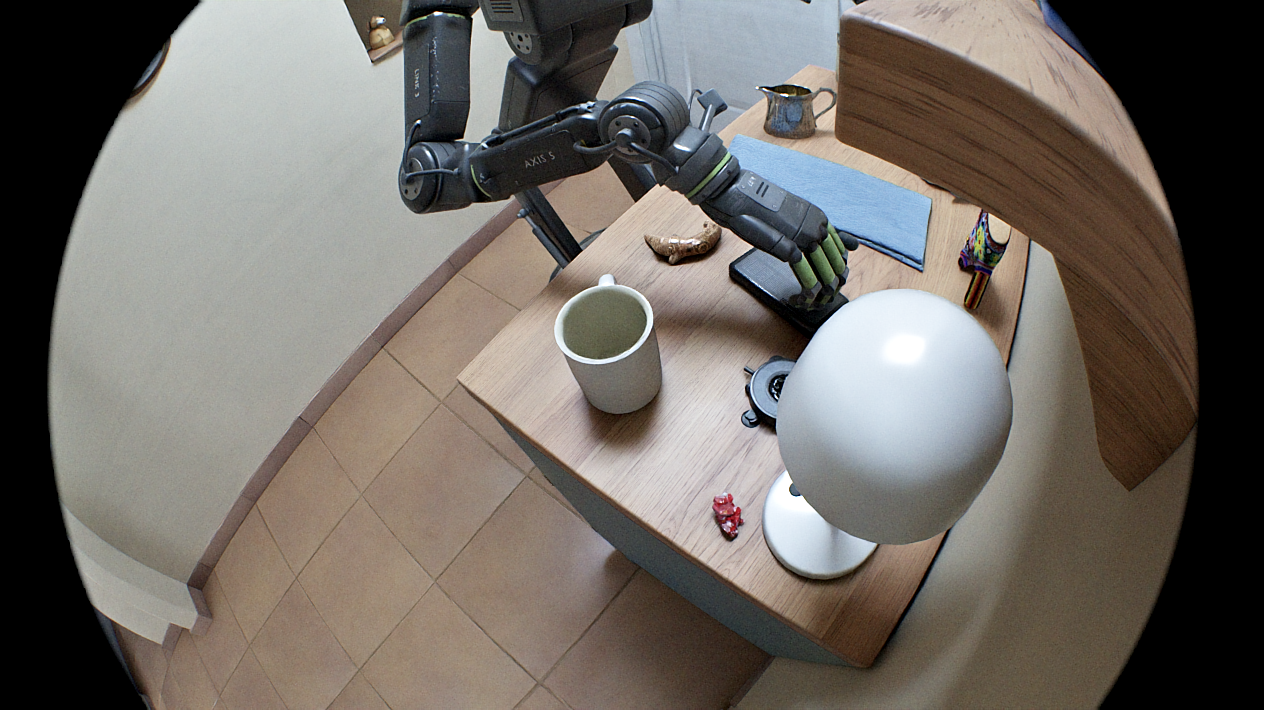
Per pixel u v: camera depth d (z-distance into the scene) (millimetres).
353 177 1246
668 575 749
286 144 997
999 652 161
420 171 489
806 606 357
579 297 428
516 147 435
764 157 623
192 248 897
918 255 498
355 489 1400
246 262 1081
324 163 1137
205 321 1035
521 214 1080
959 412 161
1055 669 100
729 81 1614
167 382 976
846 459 186
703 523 409
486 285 1727
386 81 1133
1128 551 90
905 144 51
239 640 1161
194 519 1203
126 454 872
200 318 1015
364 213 1350
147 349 871
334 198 1231
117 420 814
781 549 372
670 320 518
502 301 1672
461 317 1671
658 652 1050
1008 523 253
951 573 312
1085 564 125
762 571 379
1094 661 73
